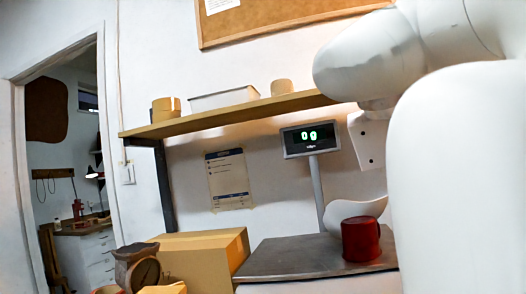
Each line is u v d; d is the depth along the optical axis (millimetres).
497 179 74
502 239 70
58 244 2172
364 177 957
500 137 77
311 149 844
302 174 1011
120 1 1241
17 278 1315
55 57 1378
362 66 231
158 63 1168
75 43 1311
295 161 1018
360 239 535
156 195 1157
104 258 2321
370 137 378
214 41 1079
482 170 78
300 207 1010
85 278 2085
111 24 1248
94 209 3030
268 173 1041
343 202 621
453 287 82
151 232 1162
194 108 872
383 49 209
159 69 1165
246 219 1058
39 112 2442
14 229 1367
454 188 85
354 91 269
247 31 1047
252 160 1057
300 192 1011
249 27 1053
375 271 510
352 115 403
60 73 2764
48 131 2533
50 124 2568
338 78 281
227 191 1077
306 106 898
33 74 1470
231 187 1073
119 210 1207
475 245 76
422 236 97
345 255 563
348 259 551
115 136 1218
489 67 96
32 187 2256
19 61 1455
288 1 1017
